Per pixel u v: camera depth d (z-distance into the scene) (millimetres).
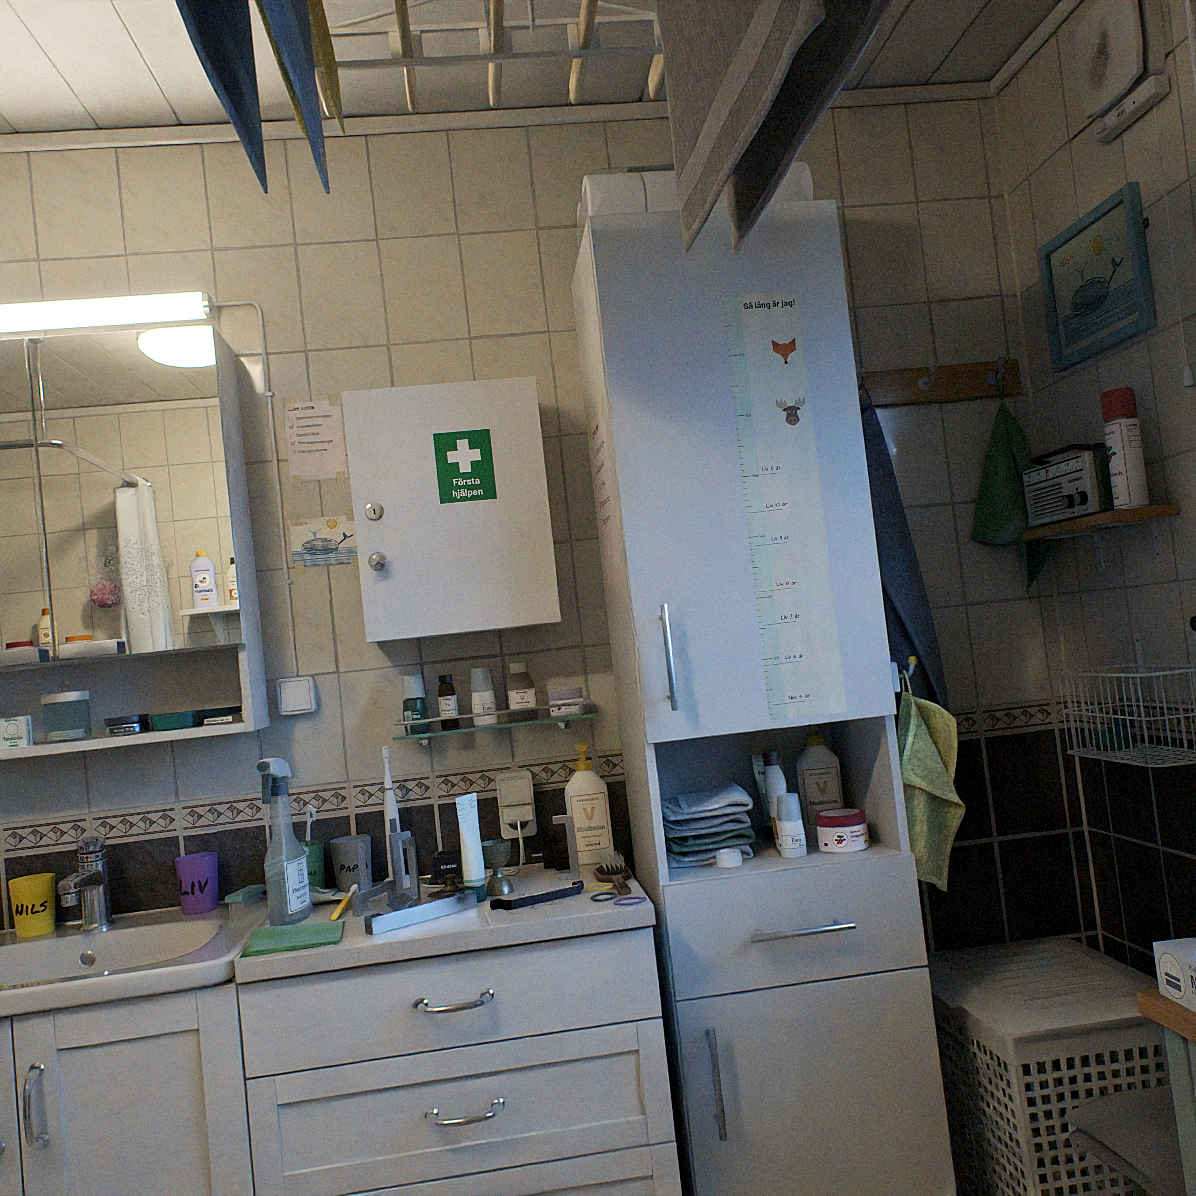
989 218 2297
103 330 2100
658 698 1818
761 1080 1802
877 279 2265
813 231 1890
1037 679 2253
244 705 1943
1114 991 1866
